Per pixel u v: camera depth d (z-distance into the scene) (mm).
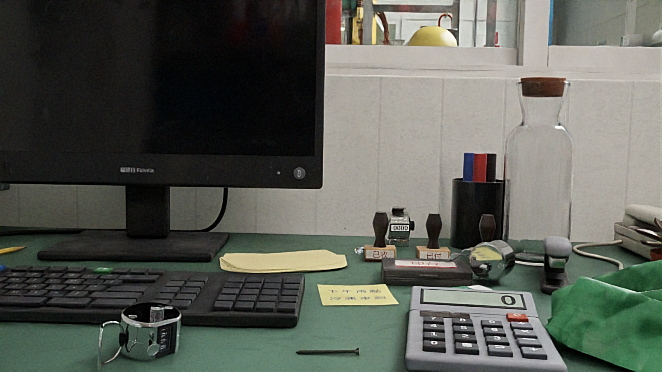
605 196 1030
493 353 454
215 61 848
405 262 753
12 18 835
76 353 486
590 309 505
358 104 1032
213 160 860
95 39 840
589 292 512
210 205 1057
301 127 859
